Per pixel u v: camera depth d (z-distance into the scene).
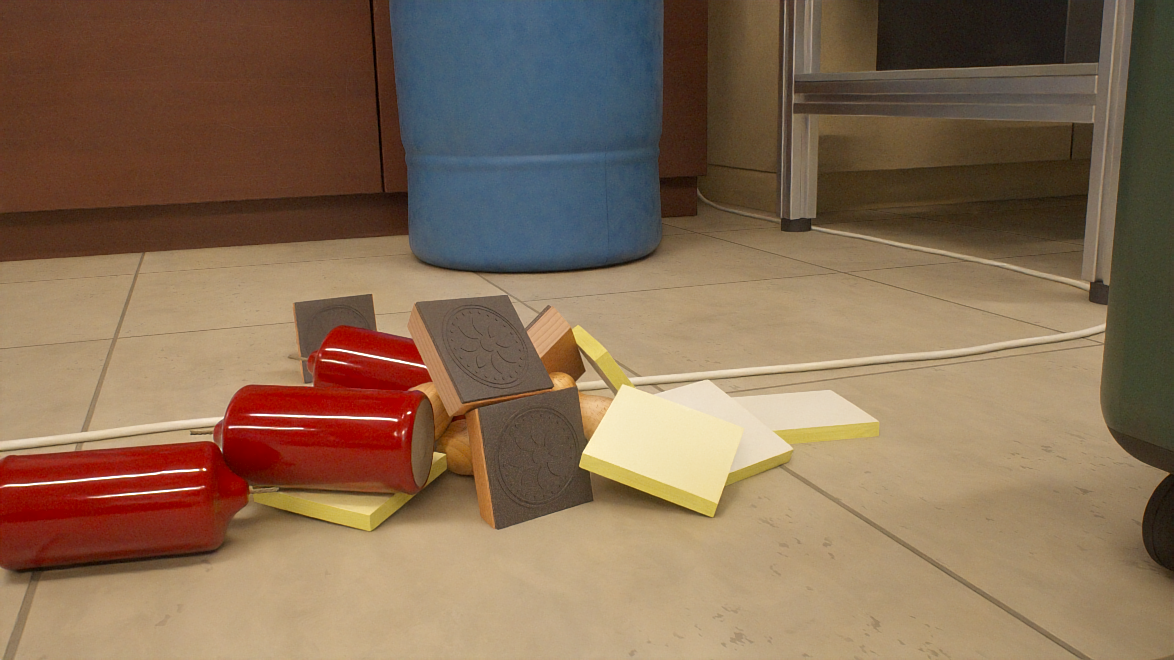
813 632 0.440
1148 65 0.417
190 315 1.106
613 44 1.265
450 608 0.467
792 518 0.556
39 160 1.458
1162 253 0.419
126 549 0.506
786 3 1.568
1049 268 1.266
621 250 1.331
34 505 0.491
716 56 2.018
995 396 0.761
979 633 0.436
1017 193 1.996
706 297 1.139
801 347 0.915
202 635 0.449
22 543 0.492
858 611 0.457
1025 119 1.133
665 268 1.326
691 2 1.733
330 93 1.570
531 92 1.243
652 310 1.079
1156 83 0.414
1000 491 0.586
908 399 0.759
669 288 1.194
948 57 1.402
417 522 0.562
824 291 1.157
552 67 1.239
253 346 0.963
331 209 1.643
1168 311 0.419
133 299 1.201
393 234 1.684
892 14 1.505
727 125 2.003
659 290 1.184
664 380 0.811
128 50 1.468
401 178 1.631
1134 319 0.435
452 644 0.437
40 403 0.797
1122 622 0.443
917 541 0.525
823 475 0.616
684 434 0.600
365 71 1.581
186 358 0.924
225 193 1.548
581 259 1.304
